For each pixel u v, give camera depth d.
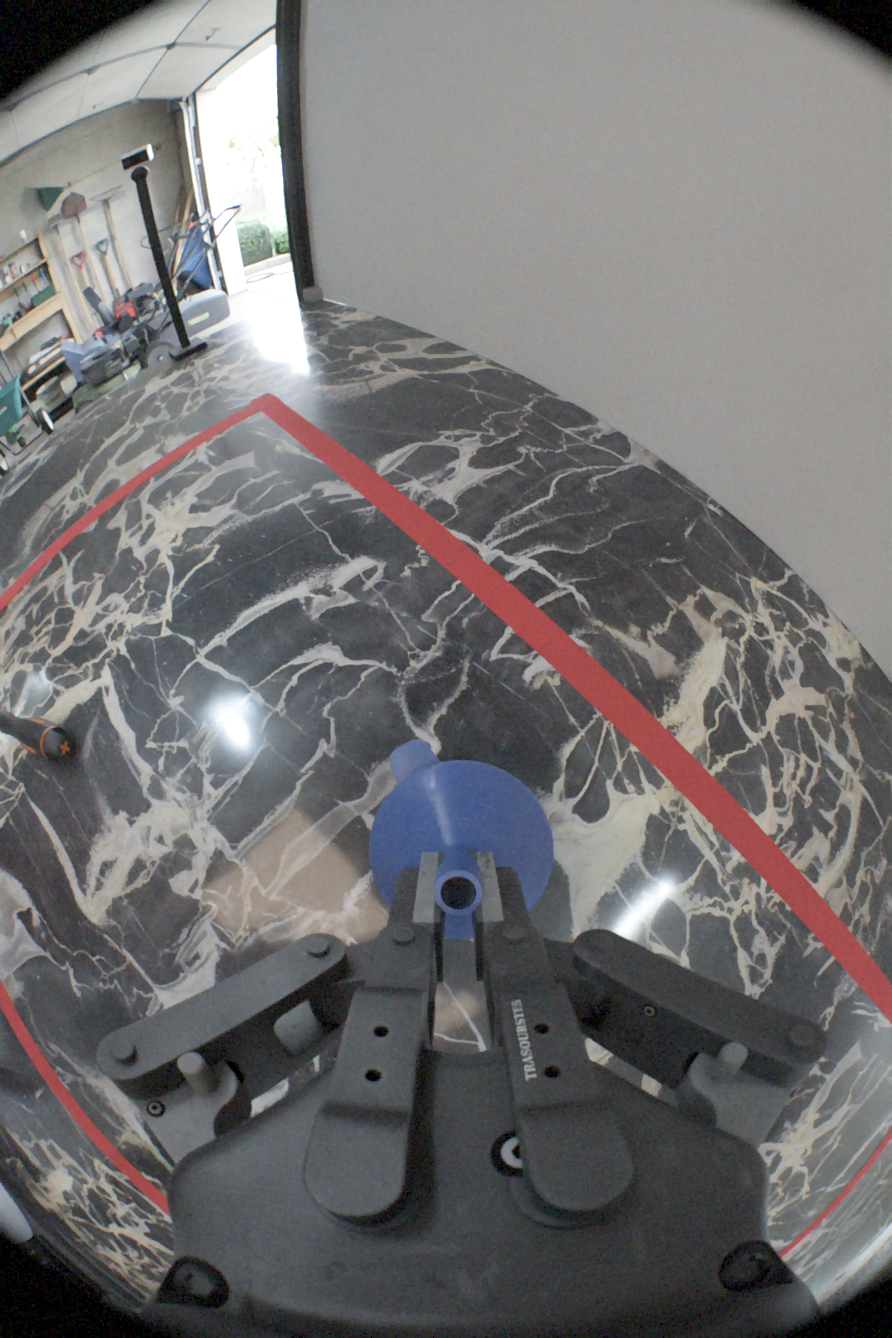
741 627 0.306
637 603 0.305
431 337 0.475
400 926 0.084
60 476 0.340
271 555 0.298
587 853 0.229
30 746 0.190
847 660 0.307
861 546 0.266
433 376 0.422
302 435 0.362
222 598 0.280
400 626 0.281
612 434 0.398
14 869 0.170
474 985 0.193
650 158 0.145
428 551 0.308
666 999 0.057
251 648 0.266
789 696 0.284
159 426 0.374
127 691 0.243
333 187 0.330
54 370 2.102
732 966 0.199
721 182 0.131
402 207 0.320
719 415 0.304
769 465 0.298
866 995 0.176
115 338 1.788
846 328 0.159
